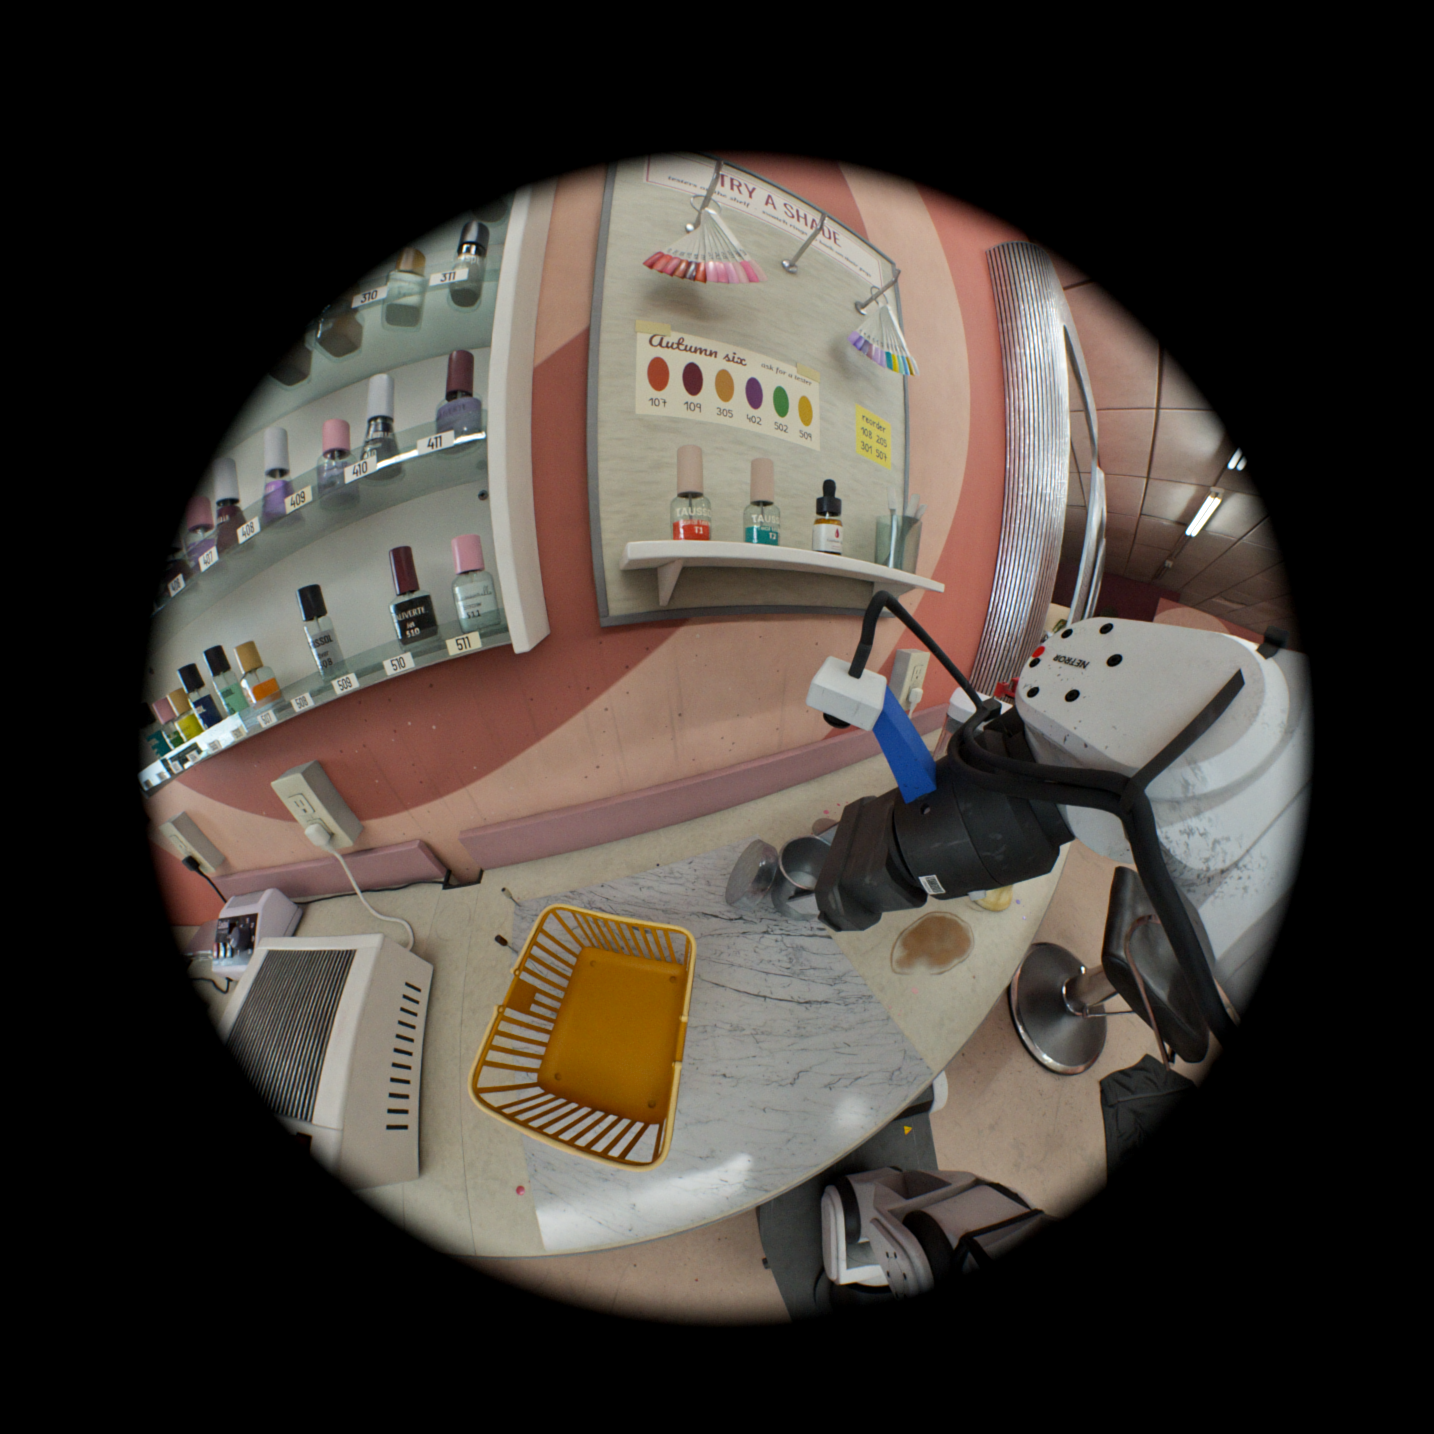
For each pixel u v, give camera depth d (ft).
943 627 1.589
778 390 0.560
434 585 0.499
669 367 0.433
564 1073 0.393
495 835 0.907
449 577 0.512
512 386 0.245
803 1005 0.609
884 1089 0.358
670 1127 0.232
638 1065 0.451
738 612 0.943
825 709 0.433
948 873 0.367
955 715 0.849
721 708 1.173
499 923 0.763
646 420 0.518
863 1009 0.570
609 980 0.658
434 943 0.613
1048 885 0.747
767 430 0.639
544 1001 0.567
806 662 1.241
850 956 0.729
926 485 0.994
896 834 0.512
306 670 0.339
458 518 0.449
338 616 0.359
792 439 0.678
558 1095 0.329
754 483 0.591
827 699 0.421
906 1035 0.475
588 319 0.272
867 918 0.536
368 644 0.450
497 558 0.405
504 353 0.173
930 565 1.273
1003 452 1.031
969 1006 0.487
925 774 0.412
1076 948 1.797
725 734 1.246
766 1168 0.228
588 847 1.132
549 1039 0.452
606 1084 0.392
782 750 1.448
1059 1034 0.995
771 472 0.573
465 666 0.681
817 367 0.527
